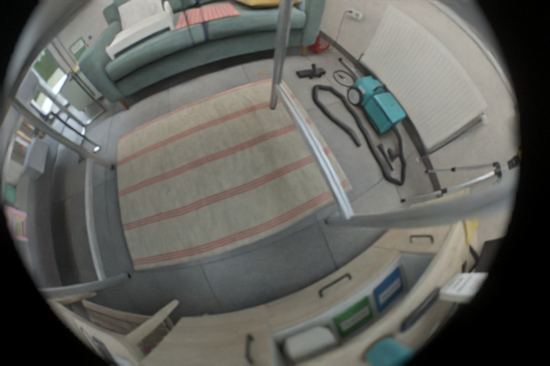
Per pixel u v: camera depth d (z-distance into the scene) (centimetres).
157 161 76.7
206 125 86.7
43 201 33.6
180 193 69.9
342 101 97.8
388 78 82.7
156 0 63.5
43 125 21.8
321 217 66.4
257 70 108.9
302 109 91.9
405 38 53.8
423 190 68.3
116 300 35.4
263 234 62.6
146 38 63.8
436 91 48.3
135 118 90.6
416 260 23.4
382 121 76.4
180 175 73.9
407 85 68.9
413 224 19.2
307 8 75.5
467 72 24.4
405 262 28.0
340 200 49.3
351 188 71.1
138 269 49.2
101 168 73.3
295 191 71.2
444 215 12.2
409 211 22.1
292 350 15.1
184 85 102.8
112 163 75.4
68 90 66.4
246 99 94.7
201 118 88.5
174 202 67.7
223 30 72.7
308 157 78.9
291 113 66.2
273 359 12.2
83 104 89.8
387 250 37.0
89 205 43.8
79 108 89.0
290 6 37.5
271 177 74.4
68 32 42.0
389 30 61.7
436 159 64.7
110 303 32.3
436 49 36.5
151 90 102.3
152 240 57.9
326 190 71.1
